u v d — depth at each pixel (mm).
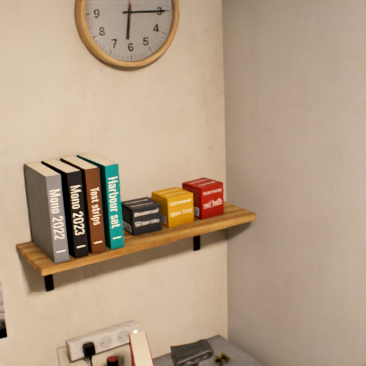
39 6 1436
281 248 1712
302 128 1547
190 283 1900
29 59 1454
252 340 1920
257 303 1860
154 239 1546
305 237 1615
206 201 1676
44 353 1660
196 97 1757
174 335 1912
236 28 1697
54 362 1685
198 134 1790
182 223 1650
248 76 1695
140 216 1571
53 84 1505
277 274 1749
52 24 1466
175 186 1785
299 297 1680
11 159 1487
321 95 1465
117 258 1728
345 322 1533
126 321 1792
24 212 1538
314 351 1662
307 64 1485
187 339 1947
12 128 1471
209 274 1936
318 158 1517
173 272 1853
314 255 1596
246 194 1808
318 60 1449
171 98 1710
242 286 1915
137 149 1685
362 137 1376
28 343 1625
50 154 1544
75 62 1525
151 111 1683
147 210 1577
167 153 1744
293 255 1671
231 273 1955
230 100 1789
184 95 1732
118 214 1475
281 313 1764
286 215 1667
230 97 1786
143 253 1775
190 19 1686
